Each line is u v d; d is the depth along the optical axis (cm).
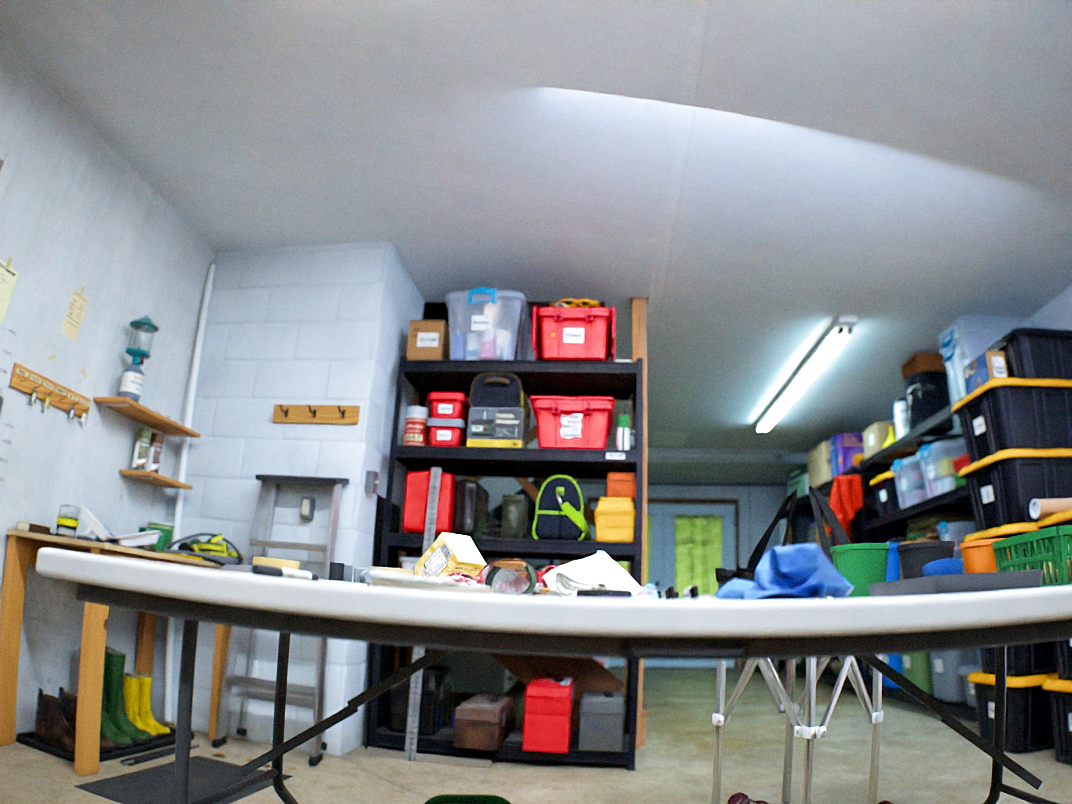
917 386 428.2
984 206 267.4
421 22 200.7
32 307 220.9
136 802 168.2
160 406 308.6
